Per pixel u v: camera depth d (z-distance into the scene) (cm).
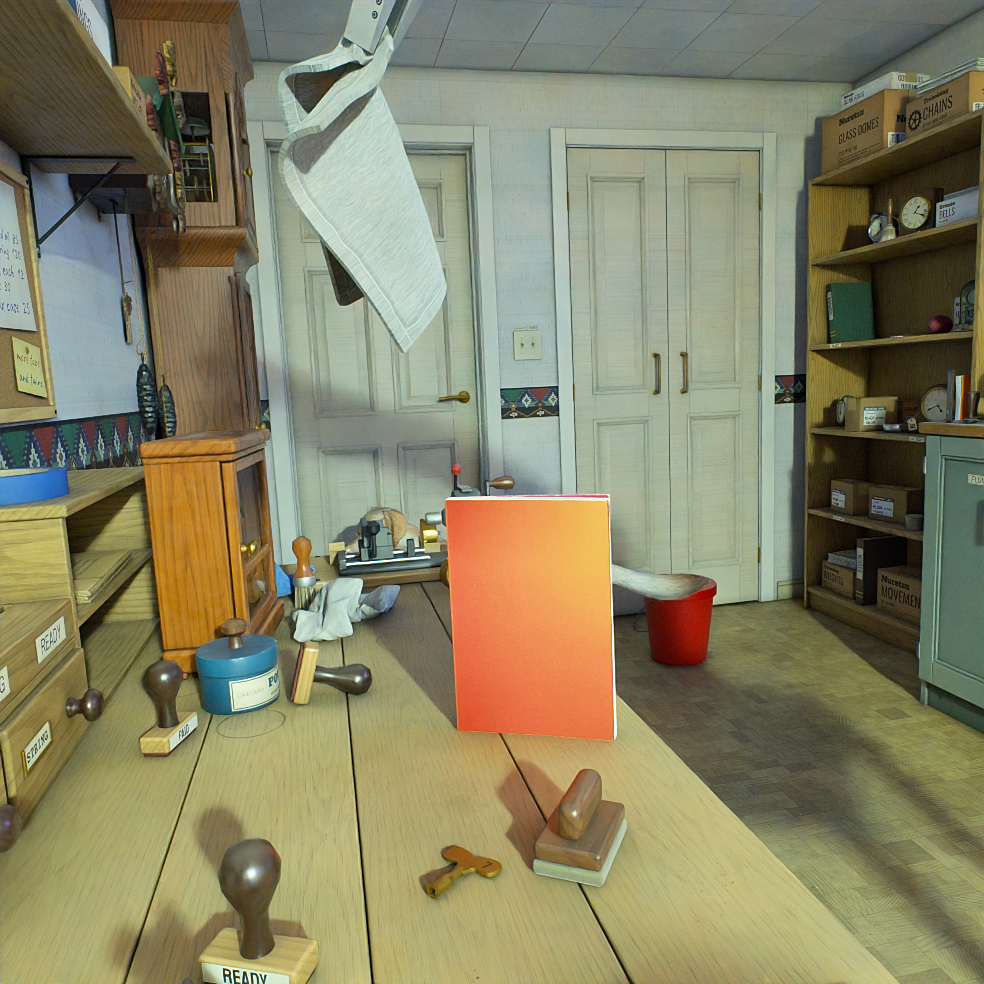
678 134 325.0
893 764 210.0
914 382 315.1
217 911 47.5
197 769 65.6
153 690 68.6
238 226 184.3
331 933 45.1
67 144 108.8
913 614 290.4
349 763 65.4
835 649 297.1
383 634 99.1
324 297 314.9
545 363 326.8
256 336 301.2
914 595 289.1
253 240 204.3
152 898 49.5
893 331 324.4
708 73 320.4
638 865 50.1
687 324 337.6
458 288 325.4
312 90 42.1
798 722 237.4
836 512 330.6
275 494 310.4
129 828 57.1
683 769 61.9
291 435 315.2
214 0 174.6
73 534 104.7
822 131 317.5
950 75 259.9
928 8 270.7
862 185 328.5
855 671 274.9
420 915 46.3
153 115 134.1
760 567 360.6
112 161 116.2
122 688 84.7
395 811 57.7
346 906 47.4
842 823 184.0
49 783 61.9
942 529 231.9
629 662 293.4
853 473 345.5
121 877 51.3
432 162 316.7
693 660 287.2
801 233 343.8
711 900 46.4
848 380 339.0
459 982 41.0
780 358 349.4
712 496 351.6
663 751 65.0
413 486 332.9
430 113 304.2
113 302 159.5
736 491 353.9
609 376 334.0
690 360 340.9
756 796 197.3
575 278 325.0
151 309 187.2
